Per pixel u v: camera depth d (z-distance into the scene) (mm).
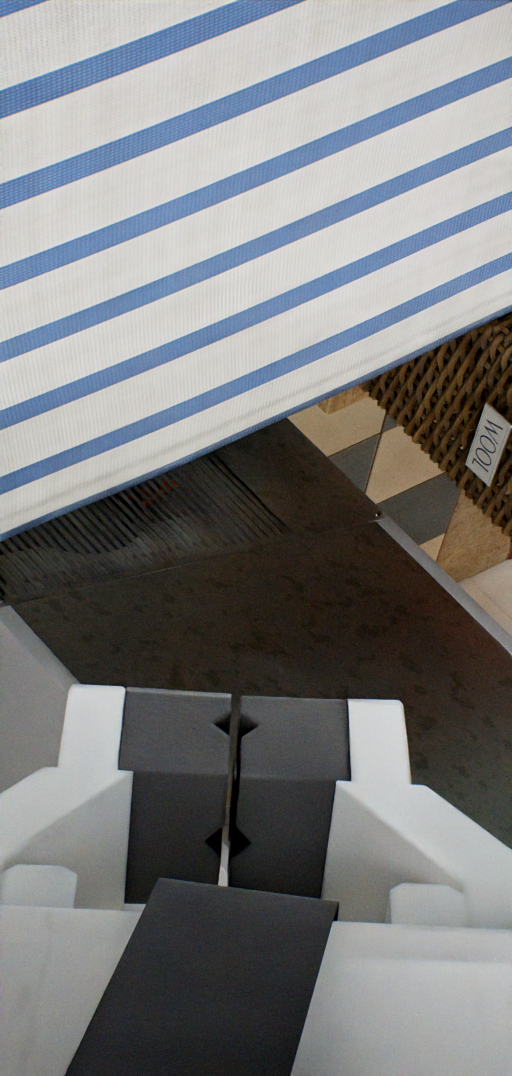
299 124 351
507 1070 160
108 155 330
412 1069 159
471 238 414
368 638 2122
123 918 173
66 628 1971
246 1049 152
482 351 2000
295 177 364
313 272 393
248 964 164
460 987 167
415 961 169
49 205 332
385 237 397
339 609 2138
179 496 2268
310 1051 160
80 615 1991
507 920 186
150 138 332
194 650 2014
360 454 2758
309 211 375
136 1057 149
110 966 167
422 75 359
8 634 1944
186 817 208
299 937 169
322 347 416
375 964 169
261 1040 153
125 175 337
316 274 394
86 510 2102
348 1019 163
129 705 215
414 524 3049
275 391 420
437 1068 159
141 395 394
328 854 210
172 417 406
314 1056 160
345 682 2060
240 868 212
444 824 199
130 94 321
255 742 211
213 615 2060
